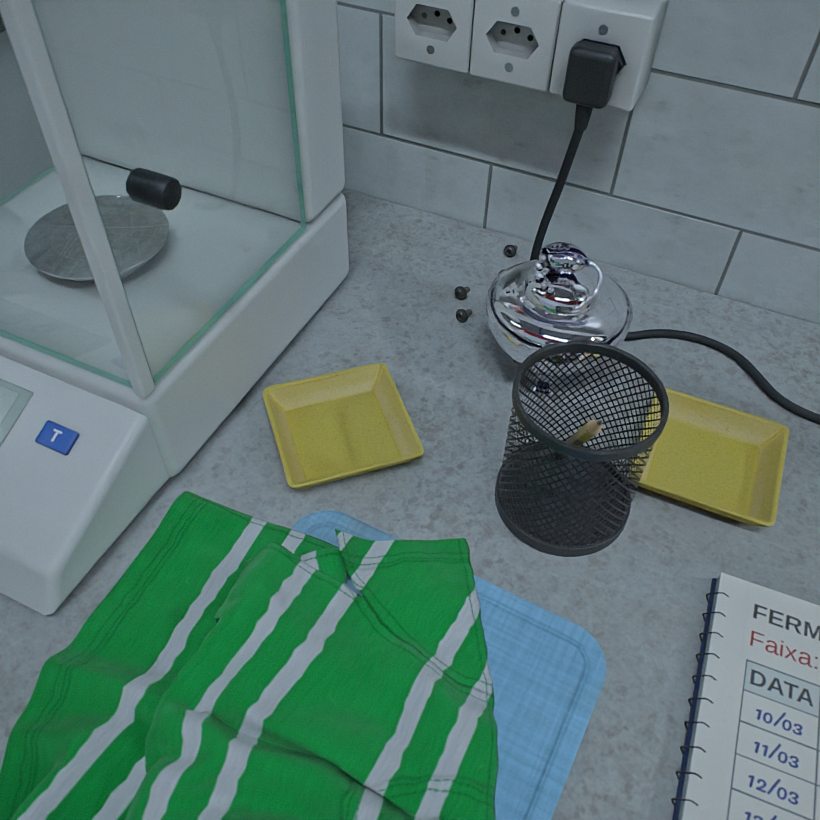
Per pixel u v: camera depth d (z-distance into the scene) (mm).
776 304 608
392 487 487
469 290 616
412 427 495
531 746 381
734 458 502
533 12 494
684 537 467
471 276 631
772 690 393
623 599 438
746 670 400
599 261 651
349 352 568
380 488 487
